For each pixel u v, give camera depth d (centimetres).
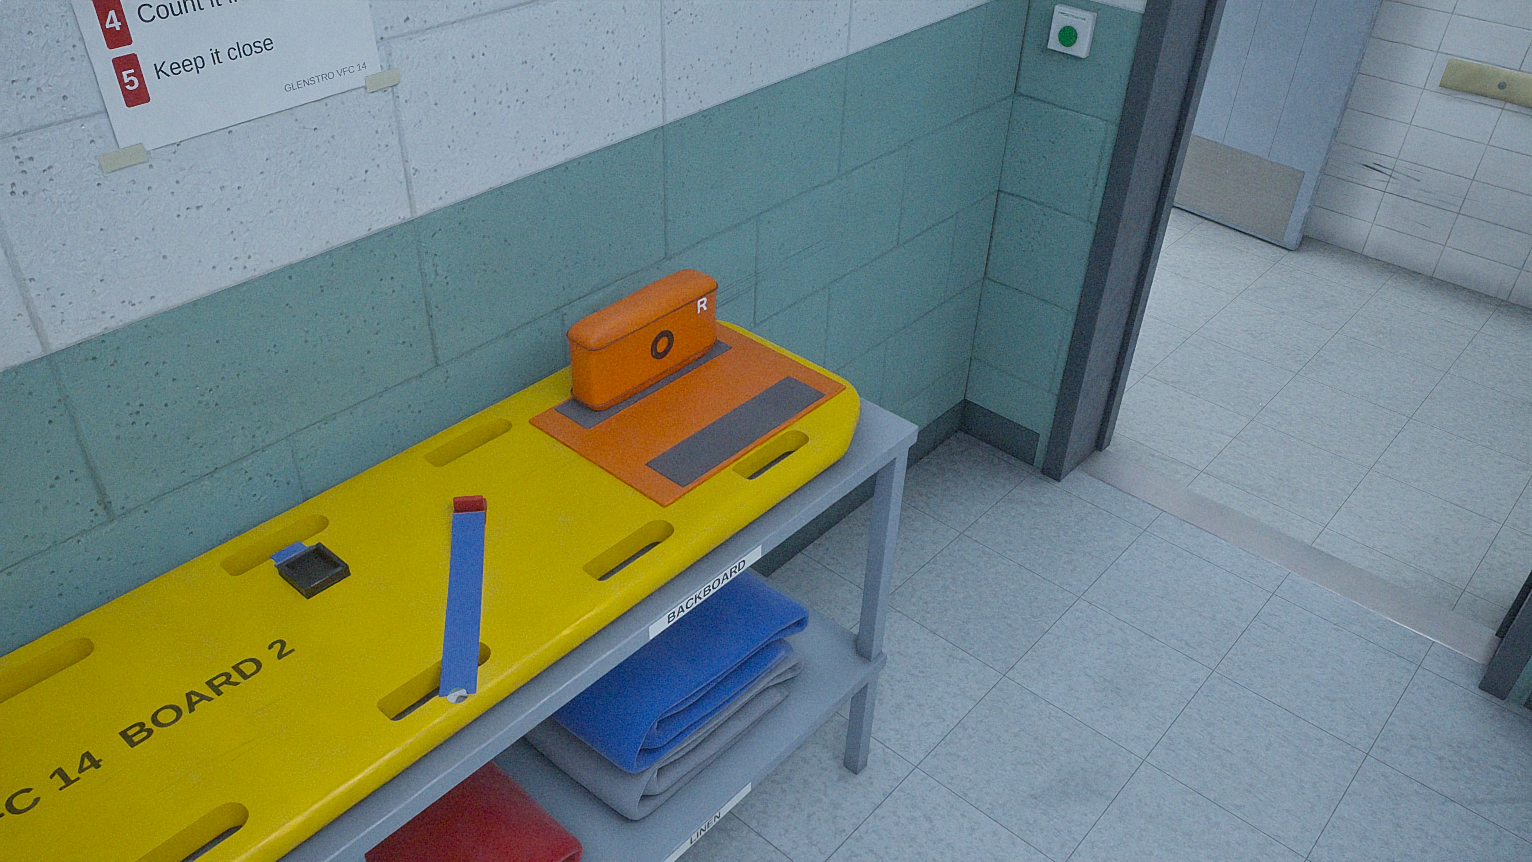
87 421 128.0
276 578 136.9
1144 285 272.5
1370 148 378.0
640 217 180.9
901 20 211.4
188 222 127.2
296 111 131.3
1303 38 364.0
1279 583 264.2
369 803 118.9
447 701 123.2
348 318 147.9
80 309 122.4
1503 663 235.5
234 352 137.8
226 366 137.8
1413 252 382.9
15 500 125.7
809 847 206.0
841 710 230.6
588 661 134.9
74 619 136.7
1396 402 323.9
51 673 128.5
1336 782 221.3
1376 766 224.6
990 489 287.4
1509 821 215.9
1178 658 244.9
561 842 163.0
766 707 188.6
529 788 178.1
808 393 169.5
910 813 212.3
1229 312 360.2
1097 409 289.1
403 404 160.4
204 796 113.1
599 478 153.6
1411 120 367.0
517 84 152.6
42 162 114.0
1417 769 224.4
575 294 177.0
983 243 272.8
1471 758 227.0
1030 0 243.0
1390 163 376.0
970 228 264.8
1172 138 251.7
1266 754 225.8
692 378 171.9
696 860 203.2
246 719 120.6
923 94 227.0
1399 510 286.4
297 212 136.5
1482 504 289.4
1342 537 277.6
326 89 132.5
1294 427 312.7
